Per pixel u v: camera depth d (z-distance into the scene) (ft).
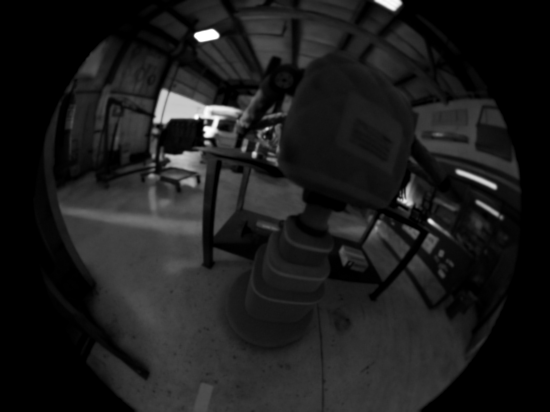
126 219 3.127
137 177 6.072
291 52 9.366
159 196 5.211
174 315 1.747
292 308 1.681
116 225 2.663
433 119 4.646
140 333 1.006
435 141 5.003
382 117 0.740
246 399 0.741
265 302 1.626
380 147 0.827
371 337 2.101
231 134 14.007
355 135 0.816
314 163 0.930
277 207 8.052
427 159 1.056
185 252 3.291
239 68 12.805
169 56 5.591
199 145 5.861
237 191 8.555
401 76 5.638
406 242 5.742
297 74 0.978
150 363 0.630
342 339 2.126
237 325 1.809
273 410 0.582
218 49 7.697
